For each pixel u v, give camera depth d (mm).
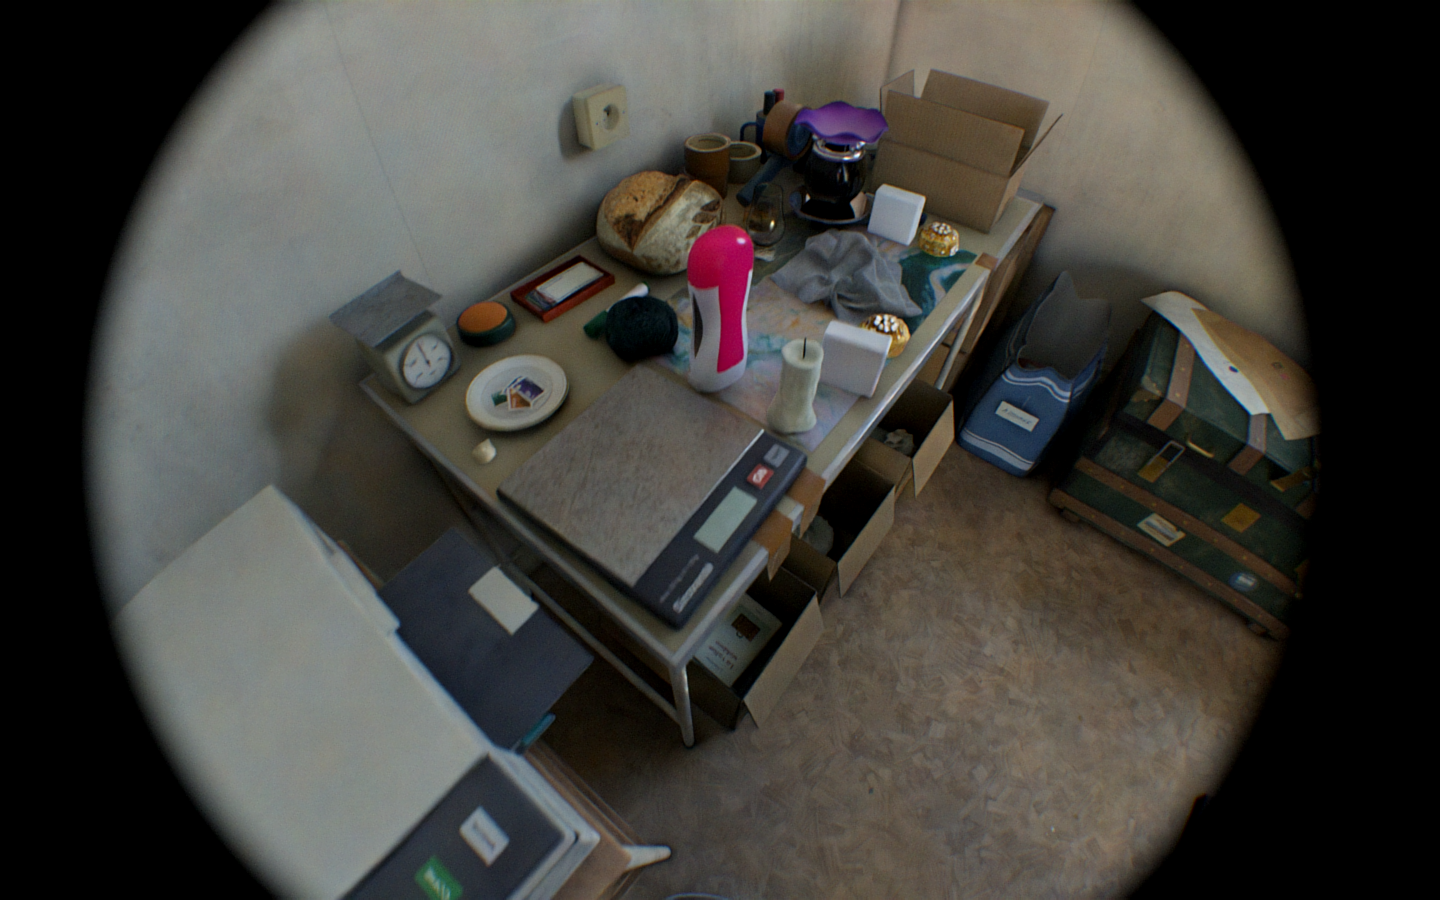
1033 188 1508
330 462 782
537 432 671
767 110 1047
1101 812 995
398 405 703
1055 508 1470
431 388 704
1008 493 1504
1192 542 1210
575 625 1076
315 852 301
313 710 360
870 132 848
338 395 742
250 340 606
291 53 482
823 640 1258
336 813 318
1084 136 1328
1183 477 1136
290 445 715
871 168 1098
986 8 1276
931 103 852
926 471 1333
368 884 293
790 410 635
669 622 497
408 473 917
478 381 706
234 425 637
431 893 291
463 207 754
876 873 962
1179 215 1281
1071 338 1601
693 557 532
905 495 1506
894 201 881
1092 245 1494
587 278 847
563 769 1025
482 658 491
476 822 318
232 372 605
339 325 622
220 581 421
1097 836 965
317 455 758
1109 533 1370
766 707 1003
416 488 949
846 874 963
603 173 928
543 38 706
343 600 414
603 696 1185
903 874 958
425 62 604
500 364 726
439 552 561
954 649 1236
